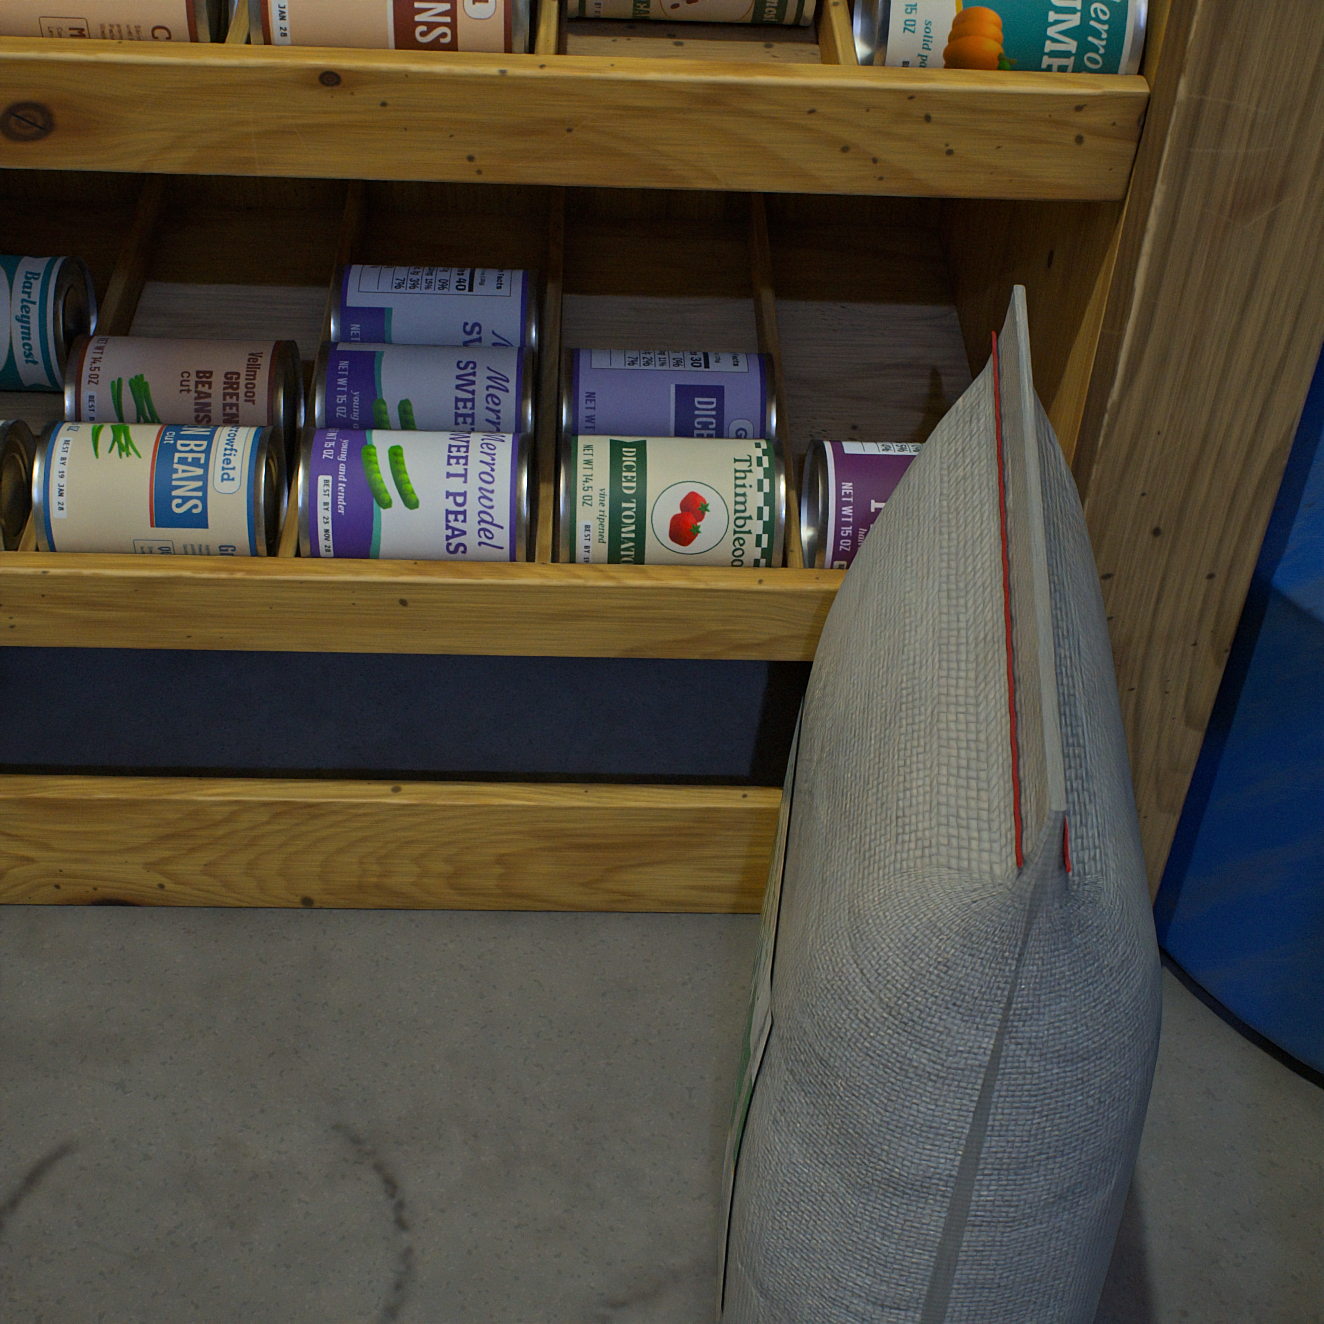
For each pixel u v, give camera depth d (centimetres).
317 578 91.6
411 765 121.4
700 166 79.0
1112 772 65.9
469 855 108.6
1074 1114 63.6
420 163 78.6
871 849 64.0
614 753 123.2
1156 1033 65.9
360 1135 98.6
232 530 91.5
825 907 65.8
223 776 119.8
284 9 75.5
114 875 108.8
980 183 79.8
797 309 116.0
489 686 128.0
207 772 120.0
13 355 101.8
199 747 121.8
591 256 119.2
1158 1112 102.1
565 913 111.7
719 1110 100.9
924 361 112.7
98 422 93.8
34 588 91.6
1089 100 77.2
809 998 65.8
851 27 80.8
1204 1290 93.6
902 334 114.6
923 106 77.2
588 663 130.5
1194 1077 104.1
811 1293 72.5
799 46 85.6
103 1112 99.0
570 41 84.9
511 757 122.5
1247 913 101.2
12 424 92.7
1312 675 91.2
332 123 77.2
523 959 108.7
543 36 78.7
